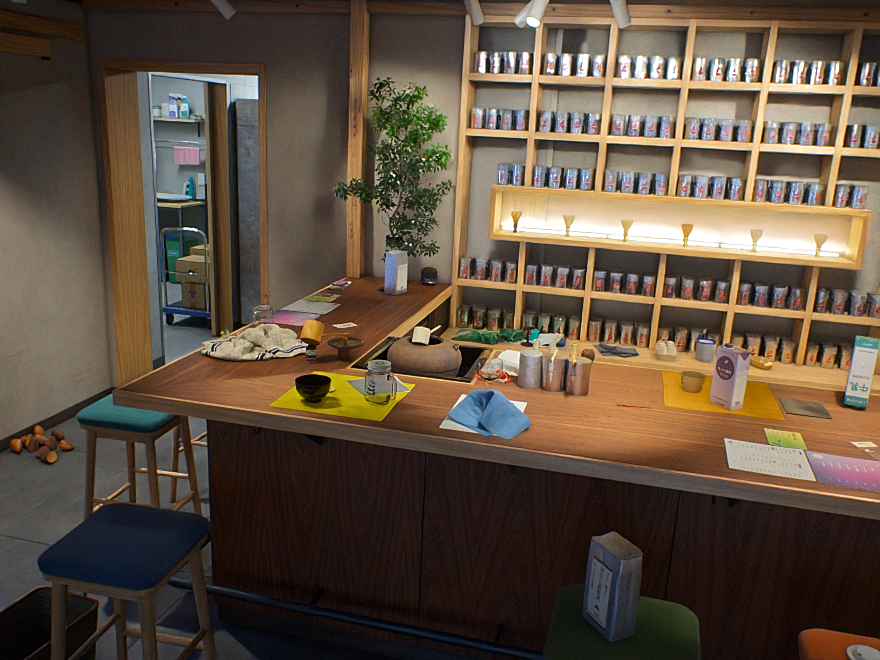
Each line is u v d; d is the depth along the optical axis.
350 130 3.989
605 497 2.289
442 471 2.400
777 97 3.688
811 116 3.672
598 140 3.739
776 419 2.370
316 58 4.018
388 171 3.813
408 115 3.768
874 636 2.192
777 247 3.800
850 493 1.894
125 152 4.584
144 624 1.939
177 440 3.533
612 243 3.796
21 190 3.969
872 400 2.594
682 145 3.651
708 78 3.642
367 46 3.912
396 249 3.984
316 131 4.116
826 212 3.523
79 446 4.150
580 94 3.903
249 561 2.671
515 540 2.397
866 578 2.157
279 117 4.148
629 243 3.825
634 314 4.111
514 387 2.543
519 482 2.345
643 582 2.326
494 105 4.016
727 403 2.421
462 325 4.158
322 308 3.467
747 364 2.395
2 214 3.866
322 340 2.970
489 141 4.068
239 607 2.732
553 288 3.974
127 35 4.246
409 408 2.309
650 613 1.827
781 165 3.757
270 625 2.736
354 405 2.307
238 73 4.258
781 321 3.937
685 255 3.972
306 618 2.672
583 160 3.979
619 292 3.910
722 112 3.763
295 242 4.306
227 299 6.235
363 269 4.230
